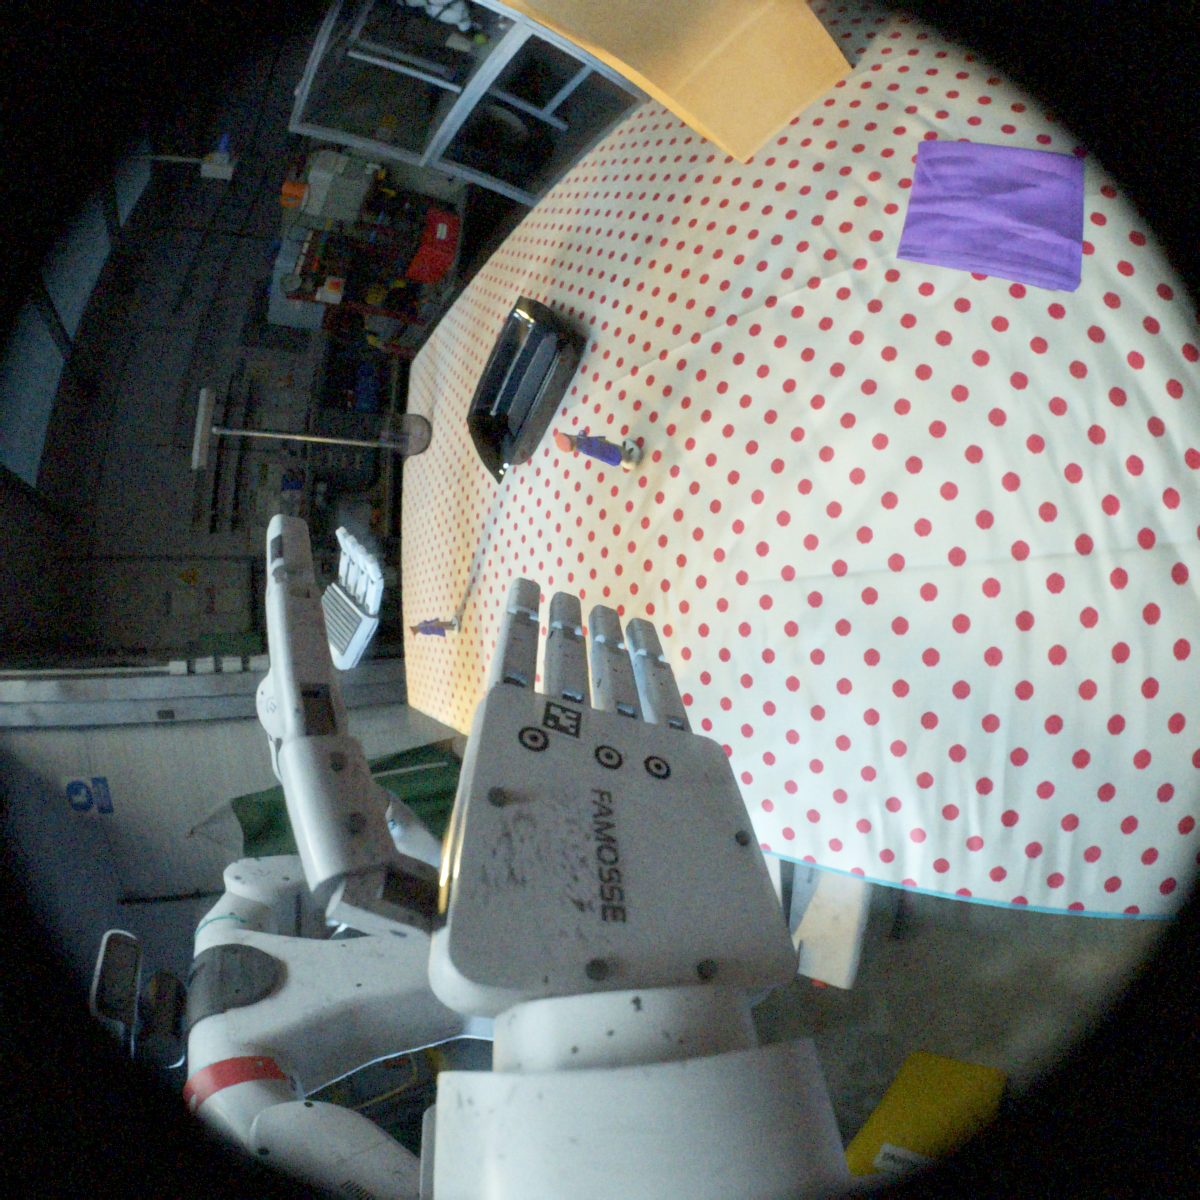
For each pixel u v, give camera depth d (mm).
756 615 327
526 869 79
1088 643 156
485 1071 1123
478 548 684
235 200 2727
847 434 267
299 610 105
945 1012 663
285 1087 161
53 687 704
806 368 285
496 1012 60
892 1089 579
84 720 791
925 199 187
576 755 113
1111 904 117
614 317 439
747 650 334
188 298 2584
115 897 794
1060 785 160
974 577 209
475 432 594
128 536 2471
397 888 72
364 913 63
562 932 70
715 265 335
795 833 296
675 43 179
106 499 2314
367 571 480
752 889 94
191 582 2863
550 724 118
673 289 375
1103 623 149
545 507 540
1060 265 134
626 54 186
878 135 198
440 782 1658
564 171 1528
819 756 286
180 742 1104
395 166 1432
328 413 3151
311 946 338
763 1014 1091
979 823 196
